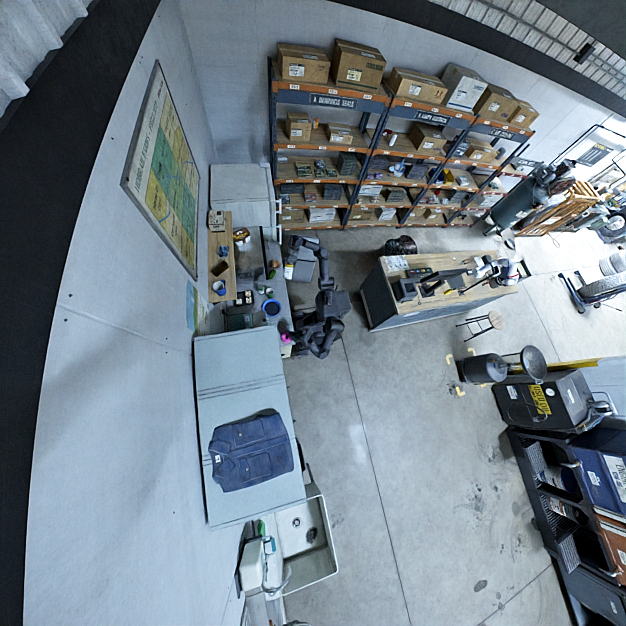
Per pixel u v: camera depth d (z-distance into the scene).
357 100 1.904
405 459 2.705
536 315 4.195
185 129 1.354
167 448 0.701
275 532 1.663
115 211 0.603
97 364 0.472
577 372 2.547
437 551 2.363
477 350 3.553
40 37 0.358
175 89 1.194
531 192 3.664
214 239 1.727
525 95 2.518
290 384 2.769
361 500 2.434
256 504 0.885
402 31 1.774
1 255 0.280
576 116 2.903
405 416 2.913
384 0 1.545
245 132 2.373
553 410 2.453
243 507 0.870
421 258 2.747
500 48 1.976
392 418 2.869
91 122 0.488
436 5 1.613
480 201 3.997
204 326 1.365
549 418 2.503
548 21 1.792
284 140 2.185
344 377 2.943
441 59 2.036
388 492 2.521
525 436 2.832
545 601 2.332
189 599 0.600
